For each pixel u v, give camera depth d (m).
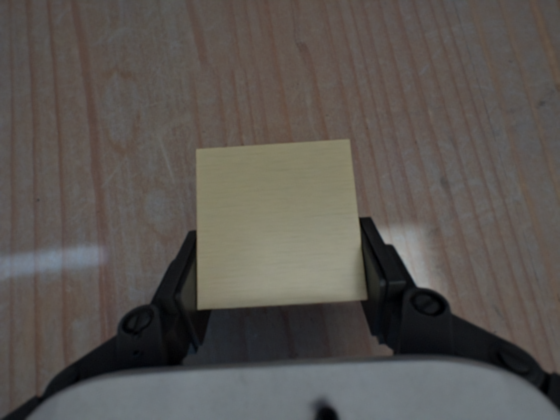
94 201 0.175
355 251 0.104
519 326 0.157
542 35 0.189
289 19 0.195
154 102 0.186
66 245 0.170
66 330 0.162
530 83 0.183
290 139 0.179
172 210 0.173
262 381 0.050
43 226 0.173
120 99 0.187
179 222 0.171
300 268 0.104
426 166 0.174
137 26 0.197
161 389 0.051
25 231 0.173
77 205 0.175
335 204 0.108
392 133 0.179
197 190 0.110
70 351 0.160
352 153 0.177
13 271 0.168
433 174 0.173
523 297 0.159
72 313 0.163
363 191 0.172
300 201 0.108
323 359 0.056
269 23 0.195
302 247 0.105
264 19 0.196
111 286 0.166
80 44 0.195
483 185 0.171
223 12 0.197
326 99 0.184
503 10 0.193
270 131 0.181
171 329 0.086
